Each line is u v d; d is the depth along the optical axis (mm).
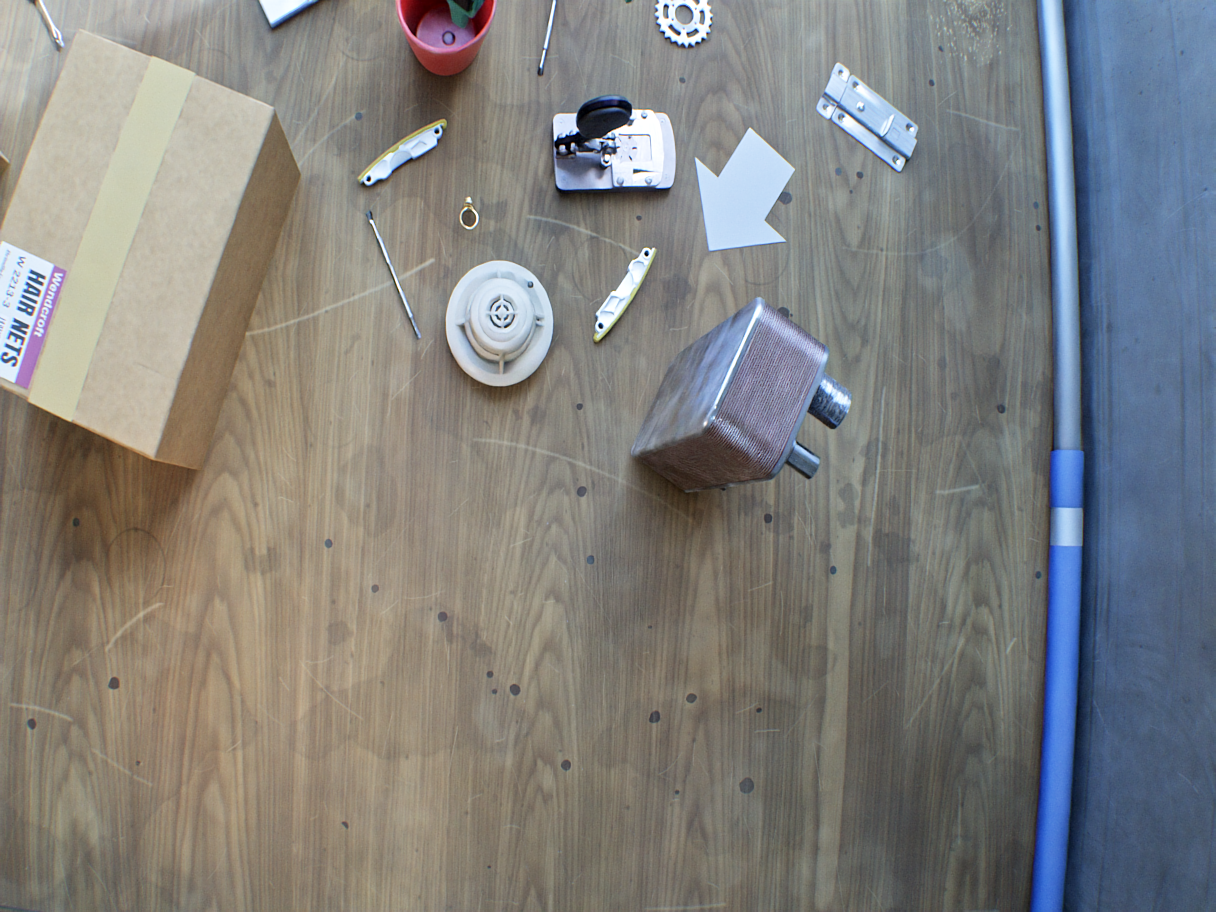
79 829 946
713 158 1117
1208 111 940
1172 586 979
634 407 1080
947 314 1151
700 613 1073
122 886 949
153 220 838
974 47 1189
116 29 1018
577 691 1045
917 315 1144
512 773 1027
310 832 988
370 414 1034
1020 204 1181
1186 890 899
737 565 1084
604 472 1069
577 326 1077
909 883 1088
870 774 1090
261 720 990
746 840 1062
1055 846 1079
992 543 1137
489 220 1070
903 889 1086
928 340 1144
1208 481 932
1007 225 1175
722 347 845
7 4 999
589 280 1083
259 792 983
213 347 910
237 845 974
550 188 1084
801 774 1077
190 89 852
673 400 957
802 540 1099
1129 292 1082
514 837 1022
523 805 1026
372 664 1013
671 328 1093
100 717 961
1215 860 863
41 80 1000
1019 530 1145
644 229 1097
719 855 1055
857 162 1147
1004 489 1145
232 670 989
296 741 994
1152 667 1000
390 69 1066
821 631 1094
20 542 961
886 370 1131
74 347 817
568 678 1045
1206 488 935
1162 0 1011
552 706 1040
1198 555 940
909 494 1124
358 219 1047
